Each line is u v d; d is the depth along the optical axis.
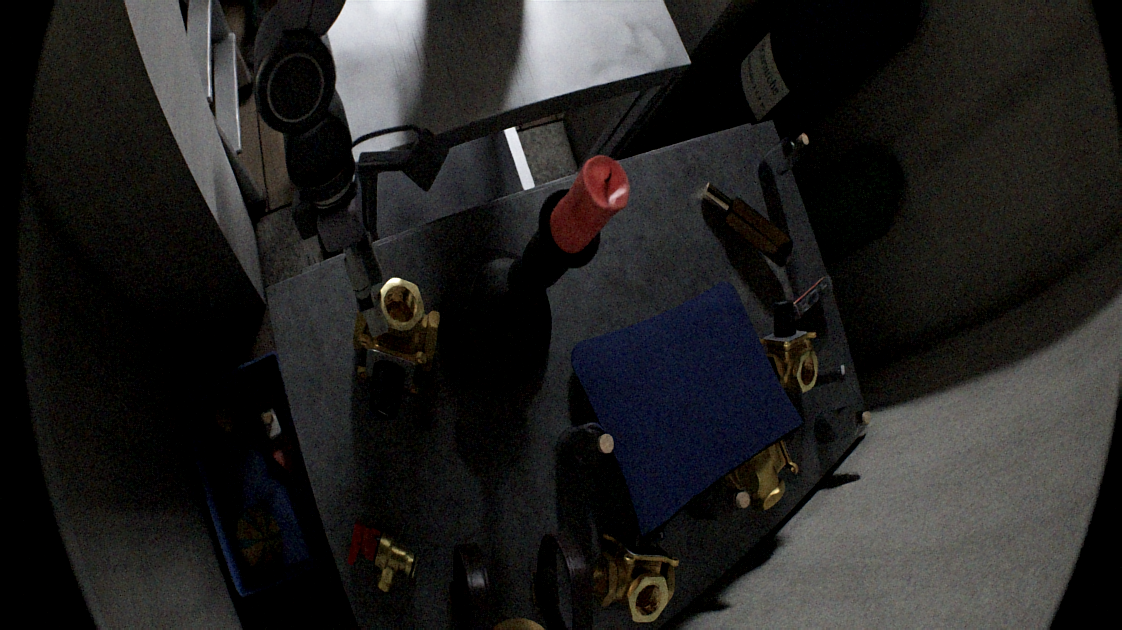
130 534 0.529
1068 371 0.374
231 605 0.945
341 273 0.532
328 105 0.304
